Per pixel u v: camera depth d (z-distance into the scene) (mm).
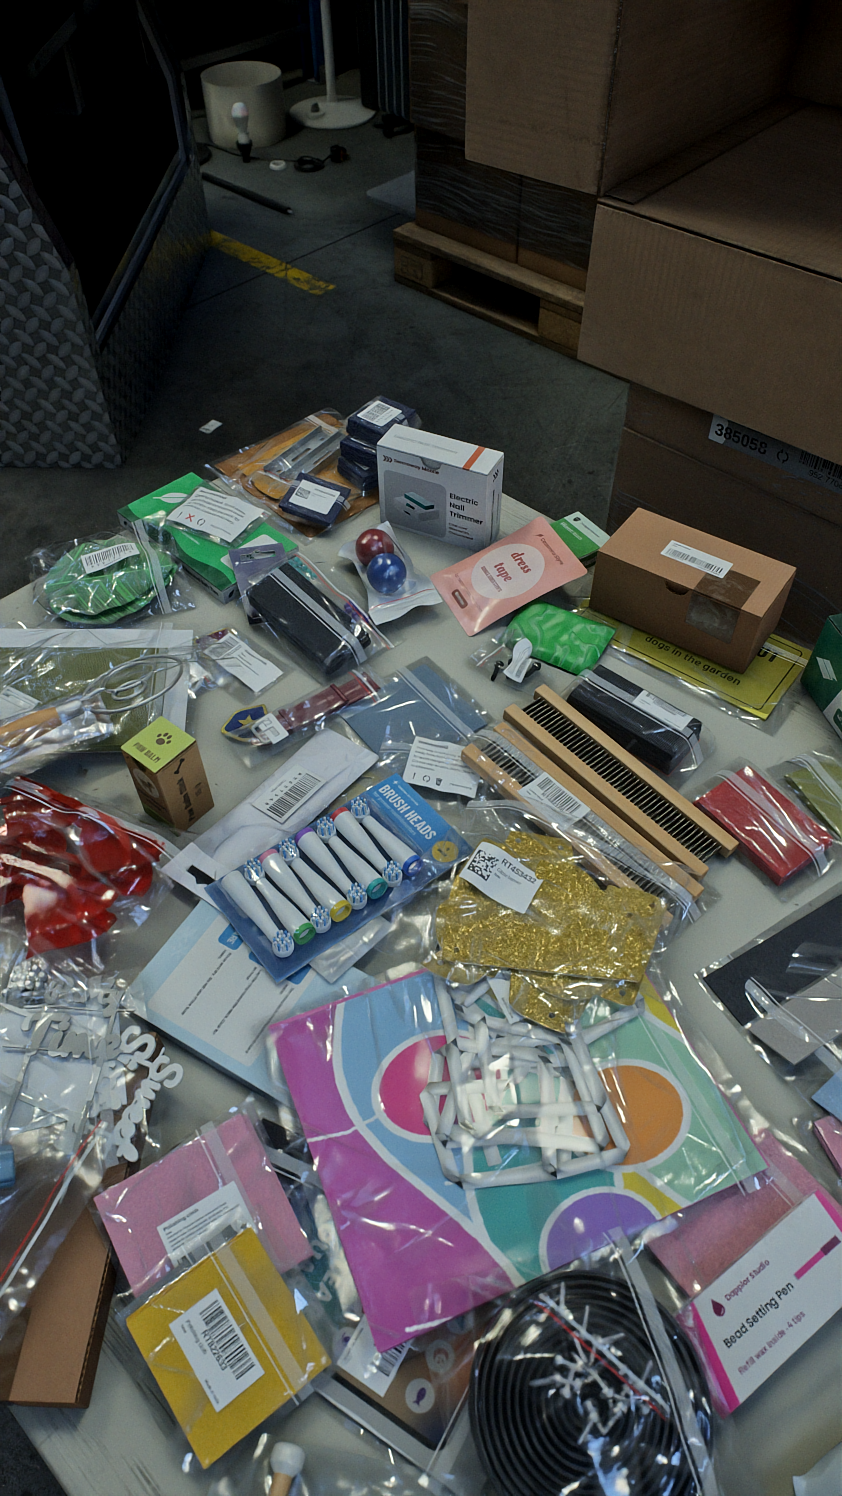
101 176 2919
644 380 1007
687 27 900
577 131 904
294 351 2621
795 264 847
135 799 744
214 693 814
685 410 1053
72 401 2158
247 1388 485
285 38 3796
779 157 991
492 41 900
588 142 904
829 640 765
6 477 2266
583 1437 443
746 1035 622
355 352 2616
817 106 1084
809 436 924
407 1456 482
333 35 4084
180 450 2331
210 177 3323
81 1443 489
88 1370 498
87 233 3046
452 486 887
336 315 2746
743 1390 481
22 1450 1096
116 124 2813
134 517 939
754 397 939
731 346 924
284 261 2960
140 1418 496
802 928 669
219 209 3201
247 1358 491
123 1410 498
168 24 4492
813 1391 502
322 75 3956
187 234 2779
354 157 3475
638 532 838
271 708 803
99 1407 499
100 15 2616
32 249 1909
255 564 890
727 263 881
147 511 945
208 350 2627
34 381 2122
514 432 2372
